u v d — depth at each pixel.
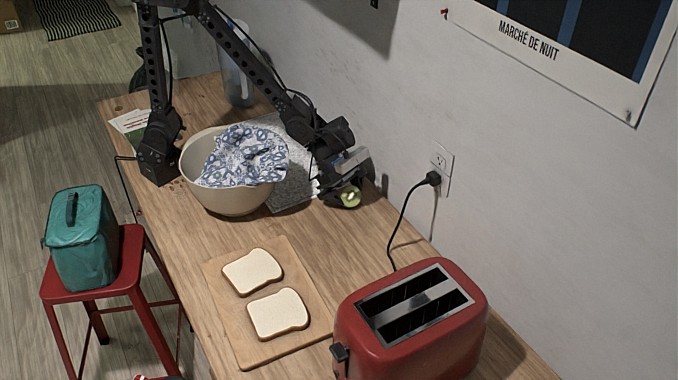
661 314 0.784
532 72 0.848
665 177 0.707
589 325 0.924
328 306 1.145
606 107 0.746
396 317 0.894
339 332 0.908
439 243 1.276
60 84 3.674
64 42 4.168
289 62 1.721
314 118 1.262
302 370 1.031
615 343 0.884
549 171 0.887
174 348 2.106
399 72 1.182
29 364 2.052
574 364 0.992
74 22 4.439
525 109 0.888
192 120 1.688
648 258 0.772
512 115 0.919
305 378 1.018
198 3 1.129
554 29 0.781
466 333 0.901
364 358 0.852
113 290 1.508
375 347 0.852
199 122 1.679
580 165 0.826
